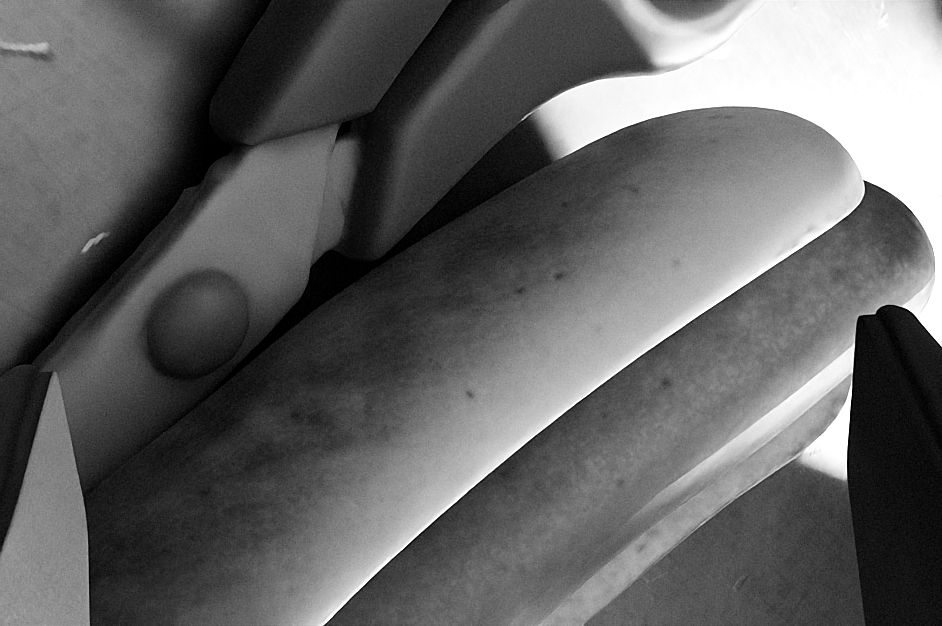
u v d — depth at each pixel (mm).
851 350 182
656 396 172
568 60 181
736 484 194
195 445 156
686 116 184
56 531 96
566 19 179
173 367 165
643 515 171
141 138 165
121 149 164
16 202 158
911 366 94
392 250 189
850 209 177
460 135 176
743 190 171
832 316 180
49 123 158
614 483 168
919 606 91
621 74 187
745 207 171
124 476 158
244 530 147
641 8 184
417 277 168
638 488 170
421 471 153
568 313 162
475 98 175
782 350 177
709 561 247
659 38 188
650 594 240
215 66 166
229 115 163
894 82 236
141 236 168
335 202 176
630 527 171
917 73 239
